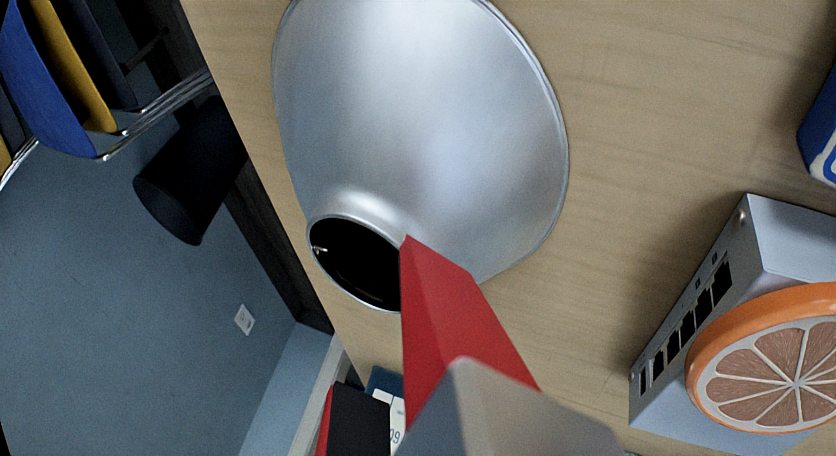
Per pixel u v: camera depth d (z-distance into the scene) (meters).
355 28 0.100
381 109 0.099
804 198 0.093
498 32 0.097
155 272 1.450
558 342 0.195
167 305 1.528
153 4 1.200
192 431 1.745
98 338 1.224
